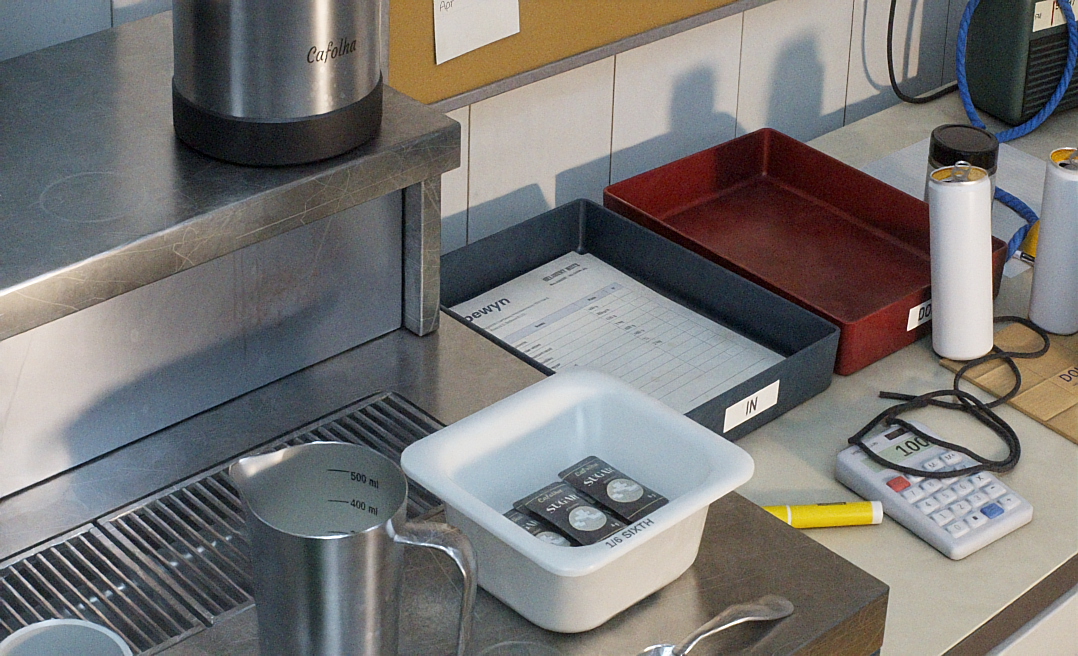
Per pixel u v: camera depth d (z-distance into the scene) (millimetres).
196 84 1379
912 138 2295
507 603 1242
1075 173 1839
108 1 1631
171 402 1400
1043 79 2316
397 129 1446
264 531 1102
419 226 1494
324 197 1389
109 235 1291
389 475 1159
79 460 1357
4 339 1236
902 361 1860
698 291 1910
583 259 1982
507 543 1190
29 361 1303
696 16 2125
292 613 1114
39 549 1277
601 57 2040
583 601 1208
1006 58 2303
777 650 1221
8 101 1469
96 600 1329
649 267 1951
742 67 2237
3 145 1403
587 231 2003
